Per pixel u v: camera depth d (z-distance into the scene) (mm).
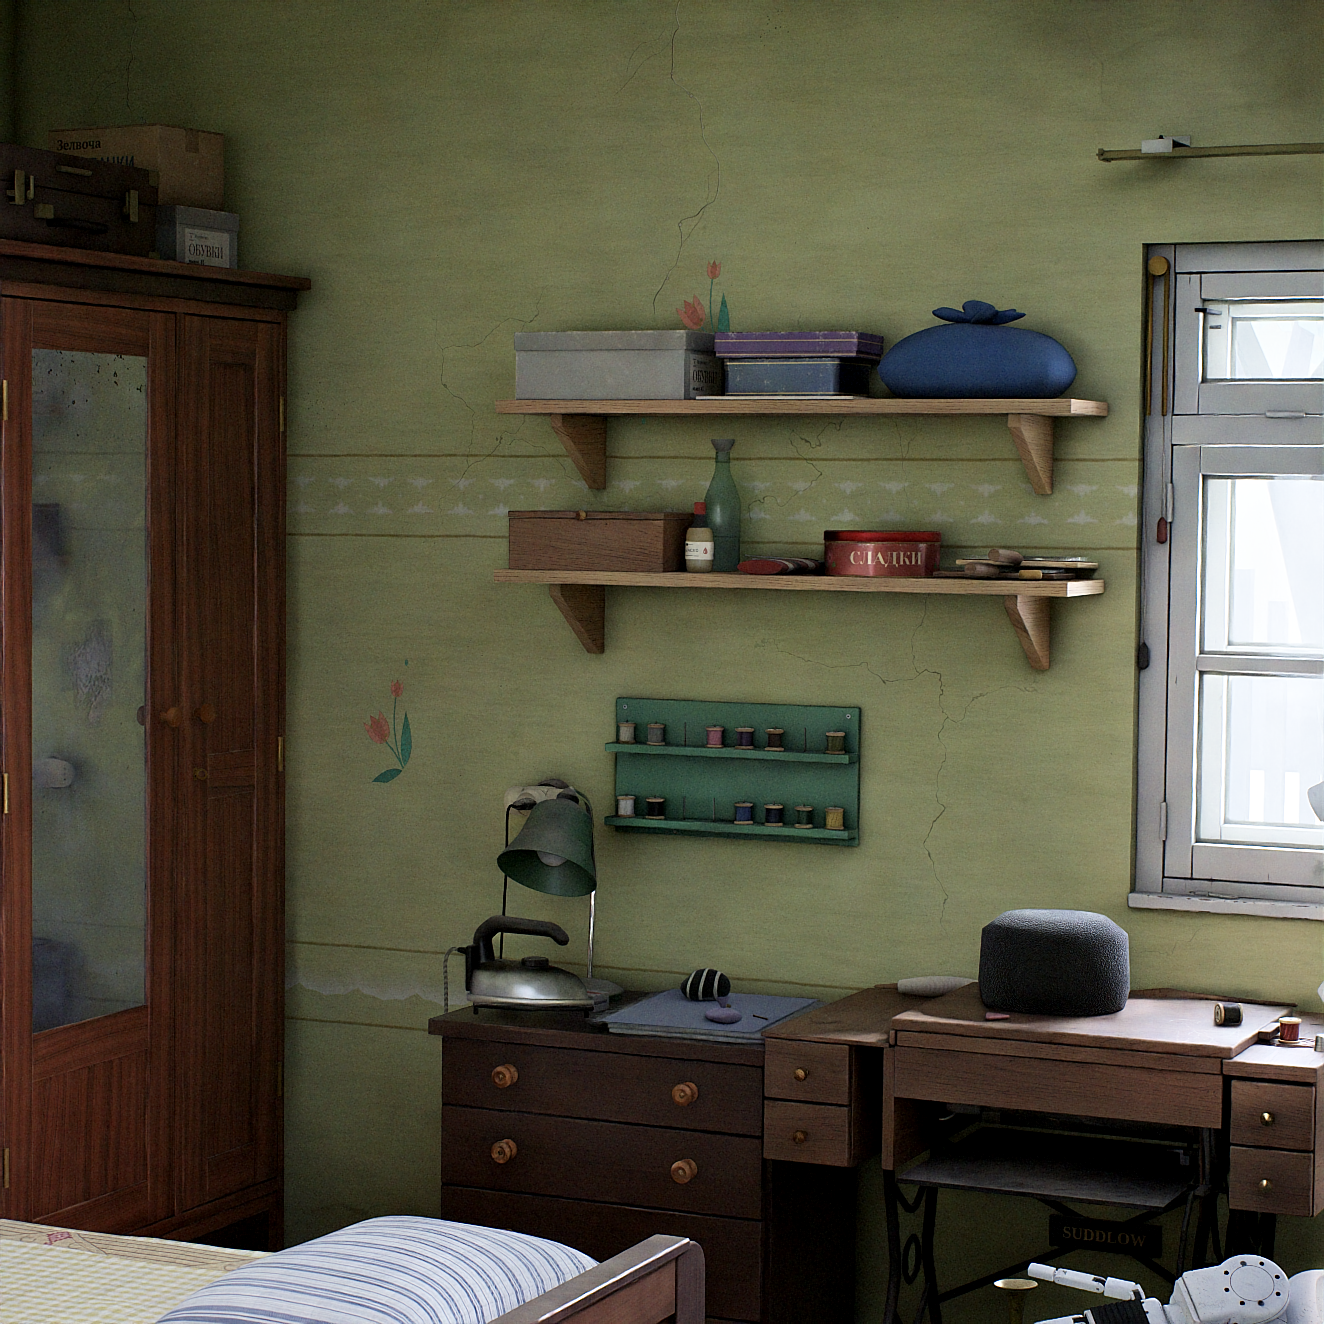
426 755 5400
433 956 5414
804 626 5093
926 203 4970
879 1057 4684
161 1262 3835
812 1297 4918
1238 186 4759
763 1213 4741
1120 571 4866
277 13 5453
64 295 4799
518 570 5084
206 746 5213
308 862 5511
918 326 4986
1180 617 4860
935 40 4950
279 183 5468
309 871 5511
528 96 5257
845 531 4855
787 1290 4818
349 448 5435
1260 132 4741
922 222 4974
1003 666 4954
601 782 5261
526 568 5079
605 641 5246
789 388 4916
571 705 5278
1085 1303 4948
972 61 4926
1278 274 4770
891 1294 4706
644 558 4993
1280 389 4777
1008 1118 4800
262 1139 5421
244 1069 5369
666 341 4961
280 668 5423
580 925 5291
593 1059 4838
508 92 5272
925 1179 4559
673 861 5212
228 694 5282
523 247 5274
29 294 4716
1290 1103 4296
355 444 5430
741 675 5144
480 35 5289
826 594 5074
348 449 5436
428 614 5385
